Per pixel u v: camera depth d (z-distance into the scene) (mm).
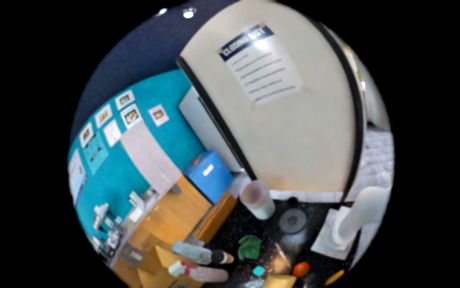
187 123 2144
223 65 274
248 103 345
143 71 993
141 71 942
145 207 1080
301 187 457
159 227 1037
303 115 260
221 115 452
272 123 348
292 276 128
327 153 273
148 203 1140
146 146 1091
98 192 594
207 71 318
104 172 792
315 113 228
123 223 880
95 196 499
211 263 328
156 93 1559
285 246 273
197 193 1576
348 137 179
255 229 419
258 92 296
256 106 337
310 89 190
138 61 624
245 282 191
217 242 439
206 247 430
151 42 412
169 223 1165
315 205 335
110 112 807
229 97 367
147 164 1074
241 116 401
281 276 145
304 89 203
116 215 821
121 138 830
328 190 351
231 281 211
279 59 177
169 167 1273
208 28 146
